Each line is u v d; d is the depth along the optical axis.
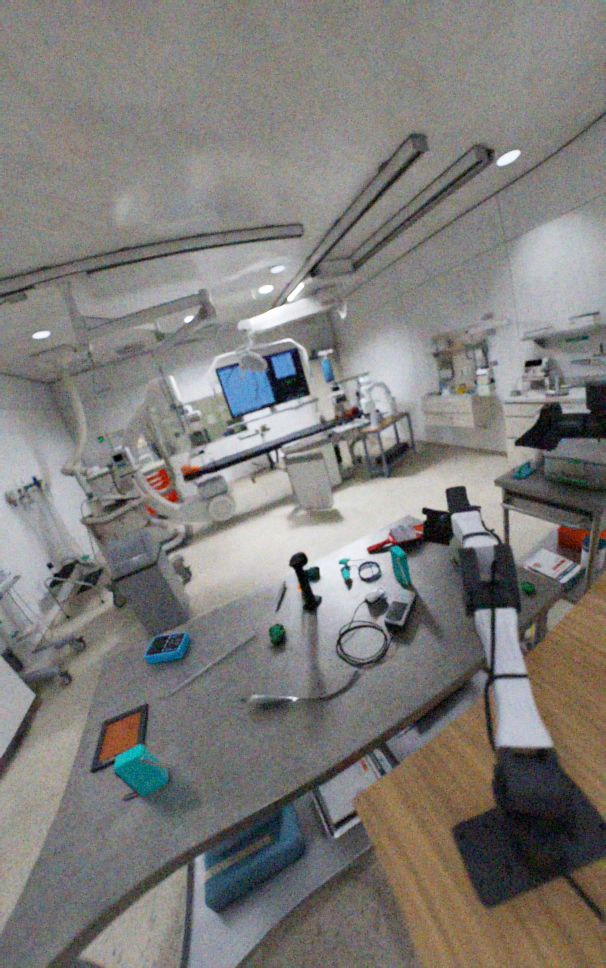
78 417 3.690
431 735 0.936
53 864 0.417
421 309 4.017
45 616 2.678
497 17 1.062
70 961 0.354
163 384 3.456
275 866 0.668
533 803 0.271
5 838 1.109
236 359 5.774
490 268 2.902
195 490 6.001
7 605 2.250
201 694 0.698
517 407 2.770
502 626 0.428
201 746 0.569
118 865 0.397
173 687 0.736
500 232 2.631
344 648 0.730
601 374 2.372
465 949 0.264
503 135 1.683
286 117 1.256
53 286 1.856
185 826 0.431
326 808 0.808
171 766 0.536
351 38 0.982
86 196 1.349
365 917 0.722
